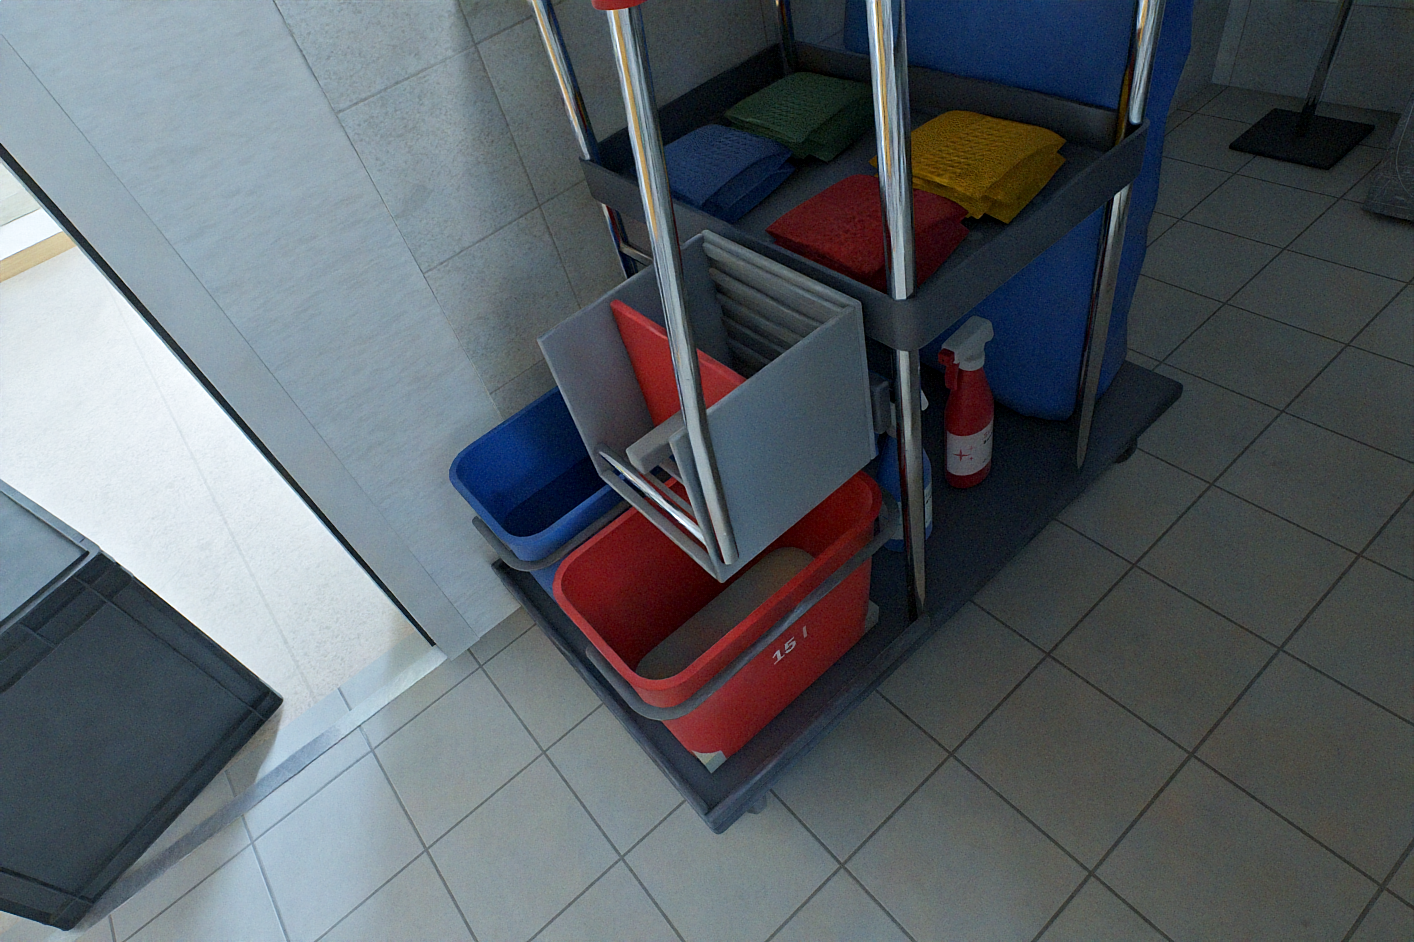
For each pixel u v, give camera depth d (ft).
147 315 2.879
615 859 3.515
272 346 3.047
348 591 4.909
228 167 2.685
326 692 4.443
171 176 2.601
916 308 2.219
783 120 3.156
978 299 2.383
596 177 3.188
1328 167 5.516
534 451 3.697
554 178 3.405
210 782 4.217
